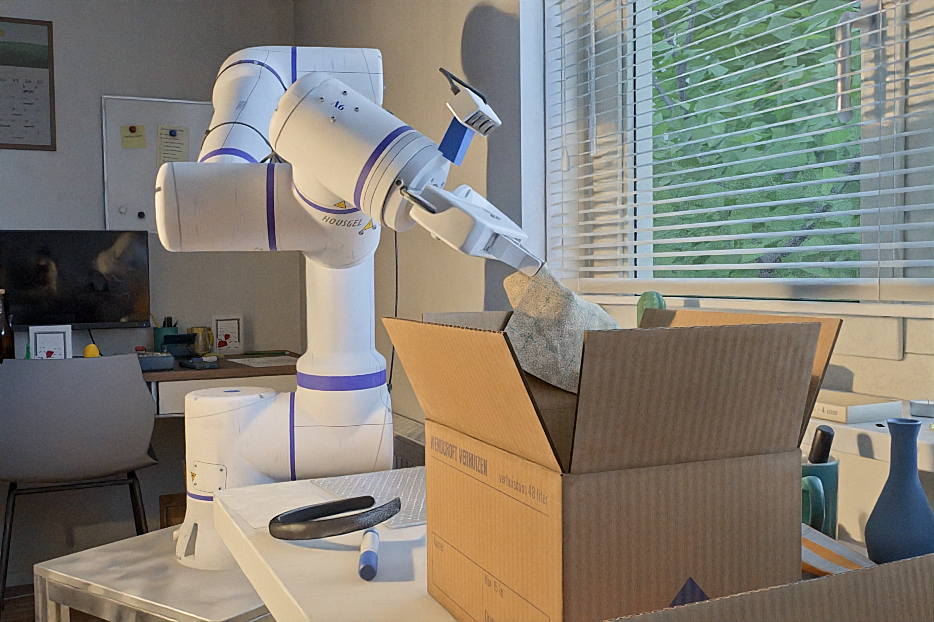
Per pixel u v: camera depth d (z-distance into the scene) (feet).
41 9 9.862
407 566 3.004
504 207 6.096
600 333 1.880
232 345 10.460
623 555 2.007
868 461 3.432
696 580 2.084
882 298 3.600
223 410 5.009
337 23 9.403
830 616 1.852
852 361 4.171
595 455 1.959
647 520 2.028
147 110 10.309
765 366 2.067
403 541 3.286
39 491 8.321
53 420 7.995
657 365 1.954
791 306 4.026
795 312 4.420
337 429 5.103
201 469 5.050
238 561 3.495
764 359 2.060
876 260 3.978
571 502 1.952
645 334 1.920
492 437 2.249
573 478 1.953
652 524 2.033
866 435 3.197
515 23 5.881
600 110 5.997
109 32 10.150
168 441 10.560
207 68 10.598
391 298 8.158
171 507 9.324
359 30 8.761
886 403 3.403
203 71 10.580
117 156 10.195
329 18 9.658
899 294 3.520
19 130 9.766
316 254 3.497
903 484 2.749
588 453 1.950
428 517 2.714
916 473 2.760
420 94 7.394
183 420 10.622
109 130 10.151
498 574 2.254
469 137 3.033
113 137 10.171
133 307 9.951
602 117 5.896
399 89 7.825
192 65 10.527
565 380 2.891
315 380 5.097
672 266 4.844
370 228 3.420
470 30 6.500
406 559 3.078
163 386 8.652
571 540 1.956
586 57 6.050
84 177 10.096
